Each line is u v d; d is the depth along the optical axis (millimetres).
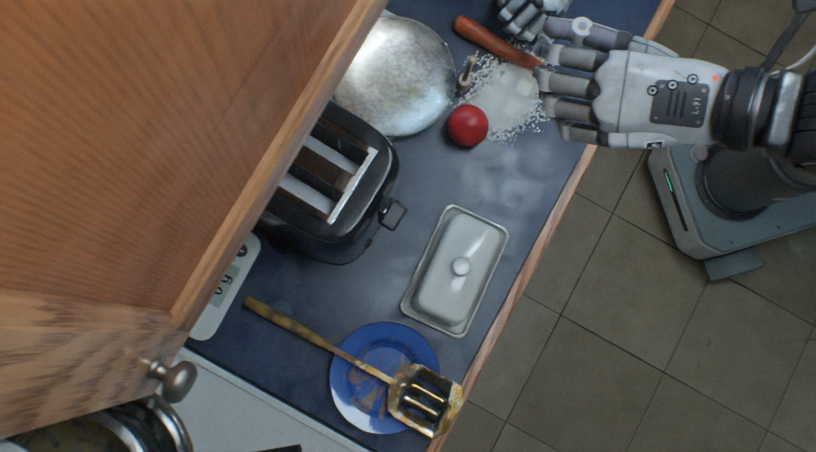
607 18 1190
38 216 289
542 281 2051
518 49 1152
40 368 346
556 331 2035
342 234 919
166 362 598
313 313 1091
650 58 606
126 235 391
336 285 1099
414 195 1127
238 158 519
